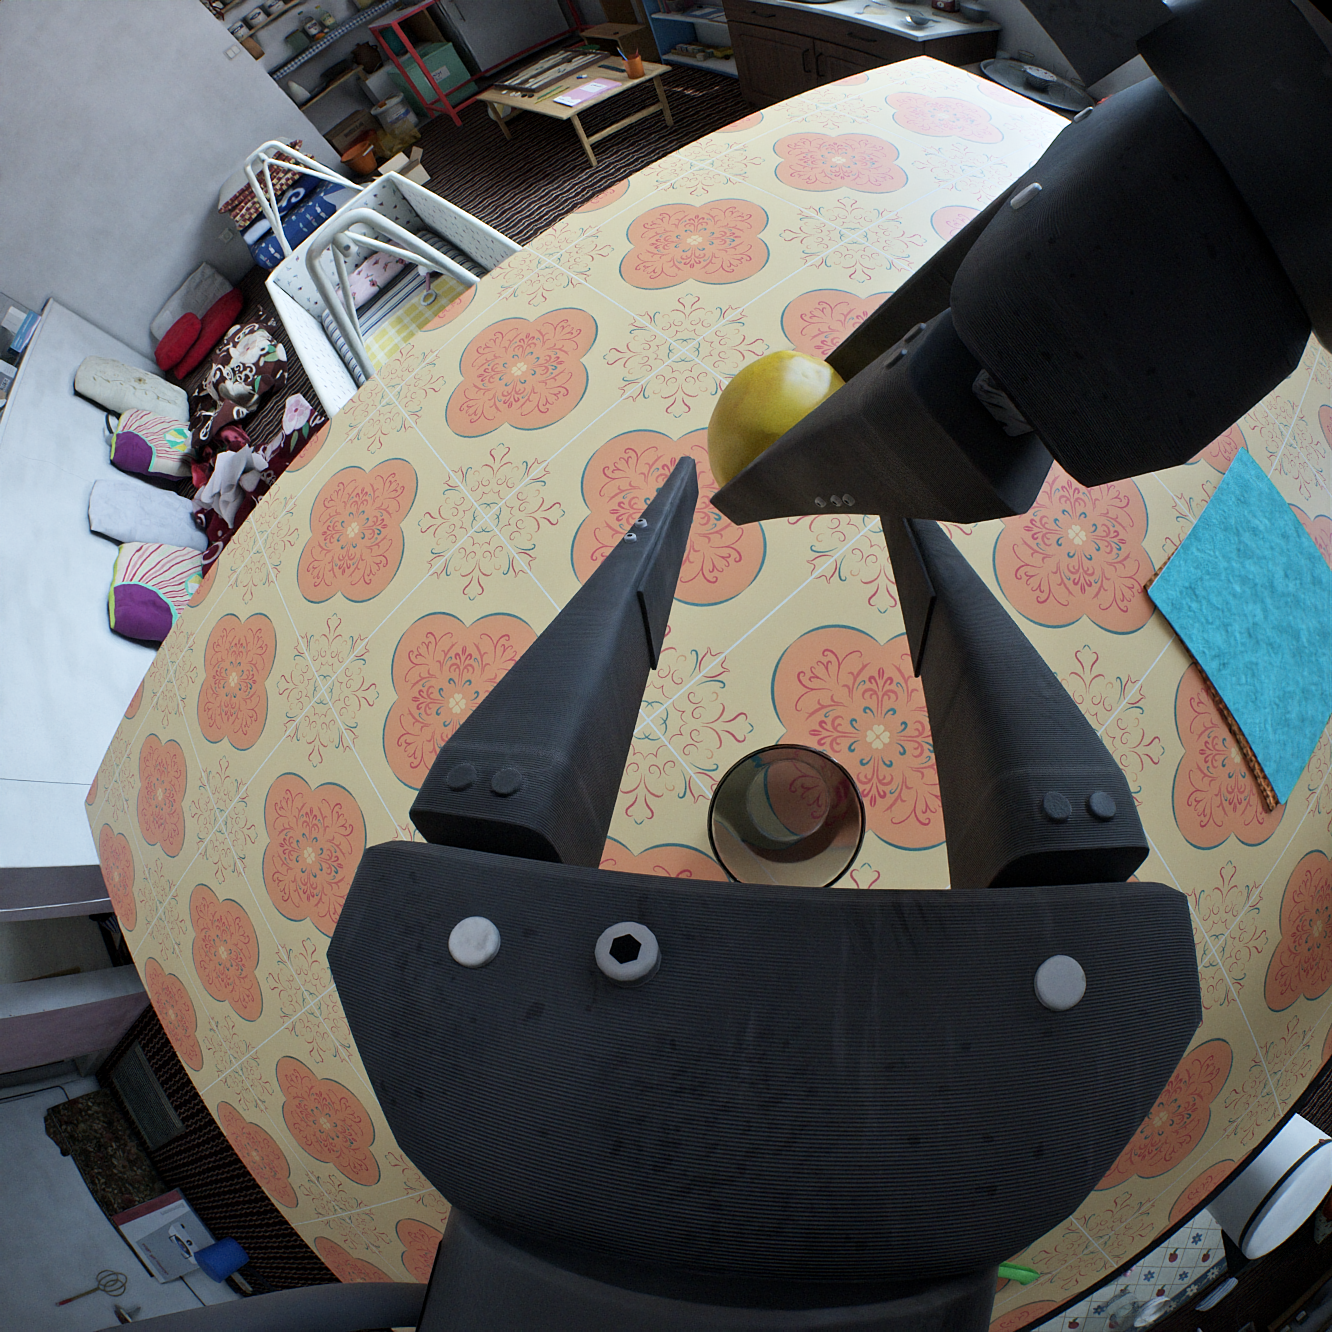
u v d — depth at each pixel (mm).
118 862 577
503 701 87
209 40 834
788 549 409
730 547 419
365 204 1090
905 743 369
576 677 90
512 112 1724
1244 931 266
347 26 1324
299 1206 429
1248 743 289
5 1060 915
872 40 861
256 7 927
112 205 1269
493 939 52
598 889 57
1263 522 299
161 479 1904
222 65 1033
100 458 1525
